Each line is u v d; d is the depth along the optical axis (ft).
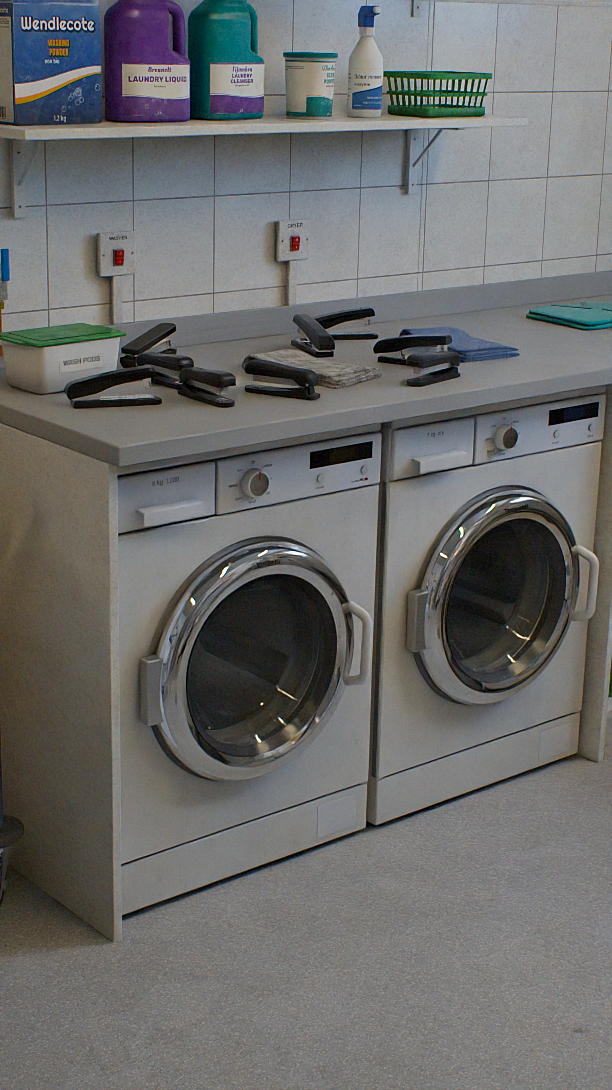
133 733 9.761
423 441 10.636
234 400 9.901
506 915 10.264
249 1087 8.557
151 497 9.418
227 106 10.926
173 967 9.618
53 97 10.077
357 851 11.010
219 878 10.482
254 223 11.861
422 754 11.362
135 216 11.227
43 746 10.106
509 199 13.389
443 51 12.582
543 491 11.495
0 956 9.688
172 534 9.591
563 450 11.524
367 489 10.471
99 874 9.849
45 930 9.973
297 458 10.029
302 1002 9.306
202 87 10.851
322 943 9.905
